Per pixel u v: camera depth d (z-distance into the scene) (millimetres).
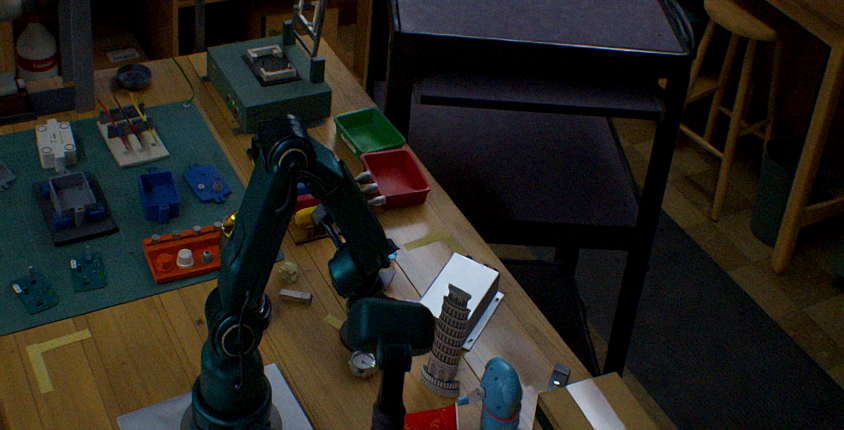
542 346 1898
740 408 3261
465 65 2457
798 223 3701
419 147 2772
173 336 1807
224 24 4265
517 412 1717
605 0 2565
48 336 1773
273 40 2456
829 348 3524
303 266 1980
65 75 2322
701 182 4159
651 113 2410
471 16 2424
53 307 1821
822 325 3607
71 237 1942
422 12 2411
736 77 4334
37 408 1658
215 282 1919
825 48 4110
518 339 1904
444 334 1731
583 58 2383
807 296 3713
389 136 2306
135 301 1859
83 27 2177
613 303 3554
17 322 1785
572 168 2784
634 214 2666
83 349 1762
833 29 3427
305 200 2047
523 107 2377
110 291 1866
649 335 3458
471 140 2825
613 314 3513
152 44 3842
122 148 2164
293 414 1696
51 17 3844
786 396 3324
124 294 1865
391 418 1115
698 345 3451
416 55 2347
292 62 2394
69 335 1779
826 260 3881
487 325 1921
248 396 1526
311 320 1876
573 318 3151
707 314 3569
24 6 2138
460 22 2397
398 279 1985
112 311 1834
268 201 1398
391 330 1116
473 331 1900
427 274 2005
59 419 1647
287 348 1819
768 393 3325
